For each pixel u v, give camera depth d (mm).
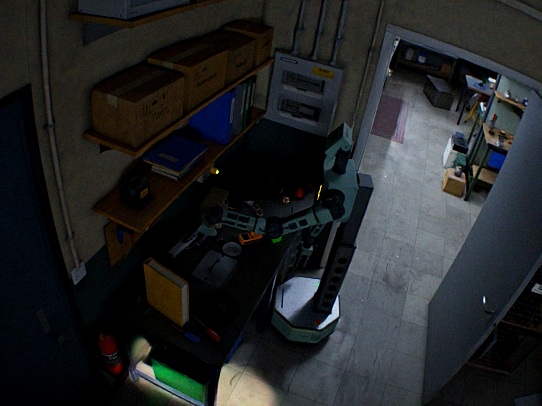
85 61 1279
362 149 2874
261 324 2863
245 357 2721
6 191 1144
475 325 2167
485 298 2164
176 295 1769
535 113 2064
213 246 2381
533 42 2019
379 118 6354
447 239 4119
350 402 2513
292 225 2126
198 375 2539
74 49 1203
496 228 2330
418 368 2784
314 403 2484
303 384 2600
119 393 2303
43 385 1562
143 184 1640
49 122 1195
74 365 1815
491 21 2081
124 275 2043
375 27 2389
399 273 3618
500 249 2171
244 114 2244
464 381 2688
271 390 2532
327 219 2091
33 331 1440
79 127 1375
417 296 3406
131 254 2053
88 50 1271
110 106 1327
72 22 1140
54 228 1393
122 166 1734
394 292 3417
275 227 2115
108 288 1918
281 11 2576
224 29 2117
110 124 1369
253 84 2214
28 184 1243
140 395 2329
